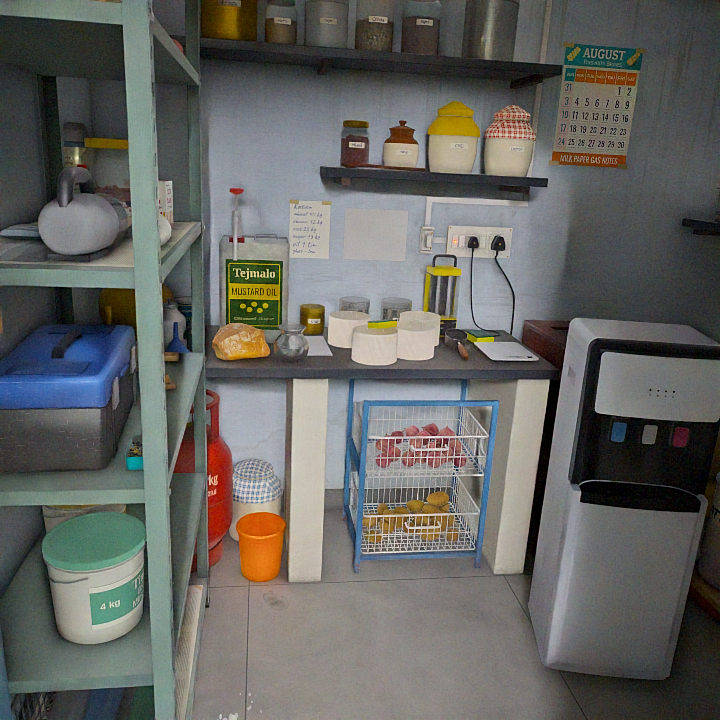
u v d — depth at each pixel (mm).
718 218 2506
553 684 1938
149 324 1075
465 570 2463
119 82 2255
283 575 2377
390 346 2145
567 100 2477
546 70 2194
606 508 1815
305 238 2492
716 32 2480
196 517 1825
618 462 1870
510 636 2128
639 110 2526
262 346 2122
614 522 1824
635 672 1955
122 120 2290
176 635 1376
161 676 1273
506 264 2631
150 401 1113
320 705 1820
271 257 2242
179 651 1863
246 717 1768
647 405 1721
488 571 2464
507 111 2295
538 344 2483
